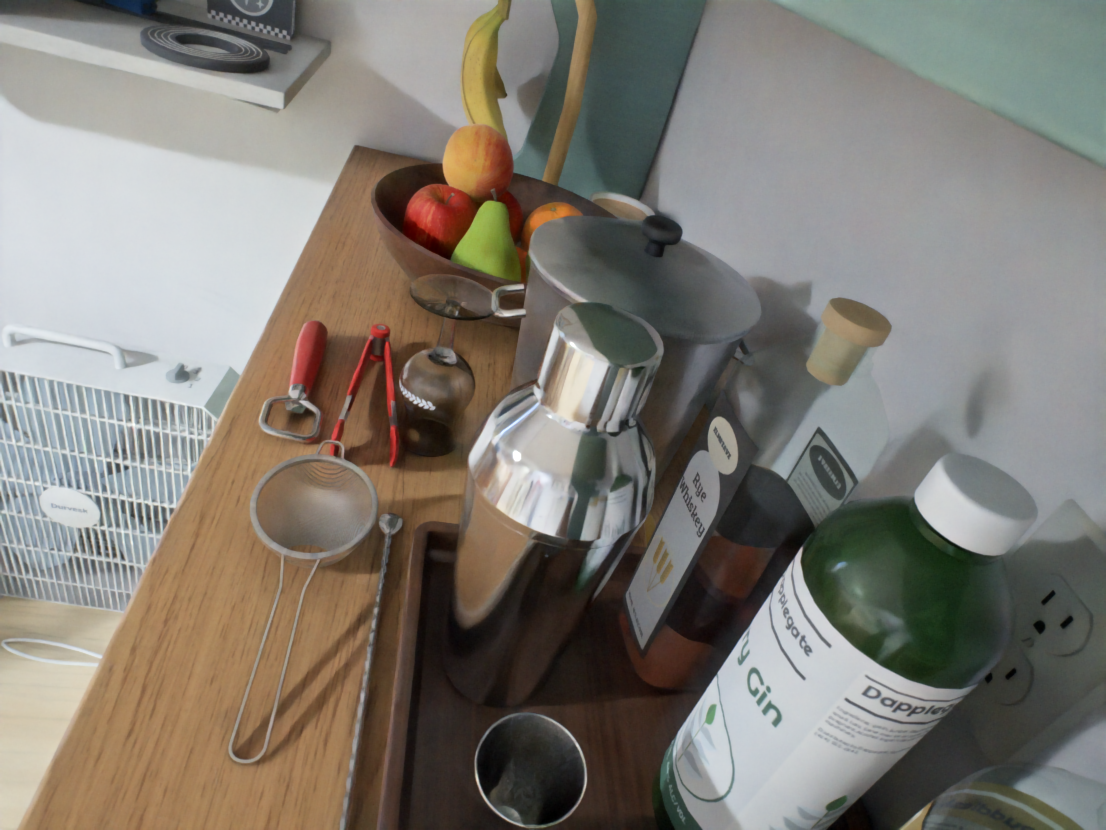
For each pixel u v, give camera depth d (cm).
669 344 44.1
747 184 70.3
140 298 114.7
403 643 37.3
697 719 32.8
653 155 101.6
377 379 59.4
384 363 59.6
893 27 9.8
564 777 28.6
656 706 40.8
